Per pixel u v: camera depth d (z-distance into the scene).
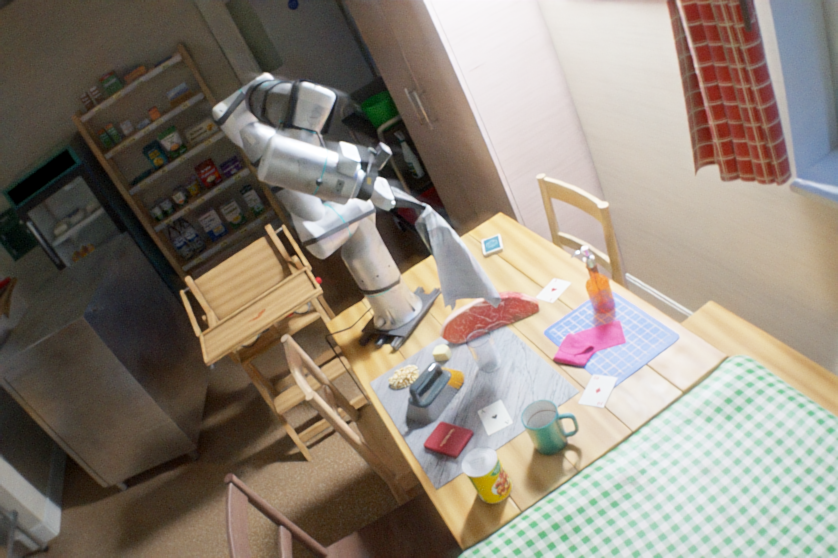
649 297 2.576
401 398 1.700
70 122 4.046
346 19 4.495
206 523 2.731
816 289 1.582
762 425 1.158
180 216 4.329
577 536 1.162
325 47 4.449
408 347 1.866
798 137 1.384
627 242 2.512
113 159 4.266
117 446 2.991
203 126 4.192
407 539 1.687
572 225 2.464
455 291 1.458
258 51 4.359
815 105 1.368
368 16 2.503
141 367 2.900
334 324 2.134
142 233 4.323
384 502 2.424
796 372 1.537
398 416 1.650
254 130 1.633
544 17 2.073
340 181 1.269
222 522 2.696
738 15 1.178
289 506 2.614
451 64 2.042
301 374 1.856
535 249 1.978
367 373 1.851
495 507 1.304
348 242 1.811
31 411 2.810
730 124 1.394
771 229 1.637
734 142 1.419
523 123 2.210
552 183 2.031
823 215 1.412
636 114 1.938
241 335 2.310
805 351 1.772
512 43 2.074
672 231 2.146
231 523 1.430
